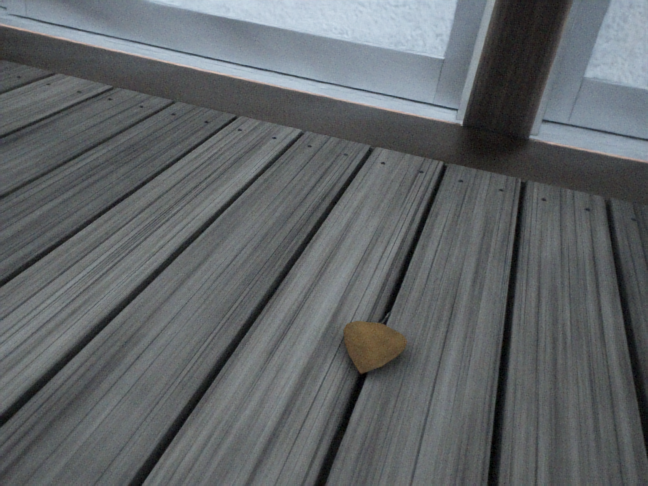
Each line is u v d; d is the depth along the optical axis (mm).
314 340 568
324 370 536
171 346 539
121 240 671
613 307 669
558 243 776
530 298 666
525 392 542
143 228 697
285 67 1239
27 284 590
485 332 607
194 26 1262
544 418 518
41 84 1042
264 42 1232
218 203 766
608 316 654
